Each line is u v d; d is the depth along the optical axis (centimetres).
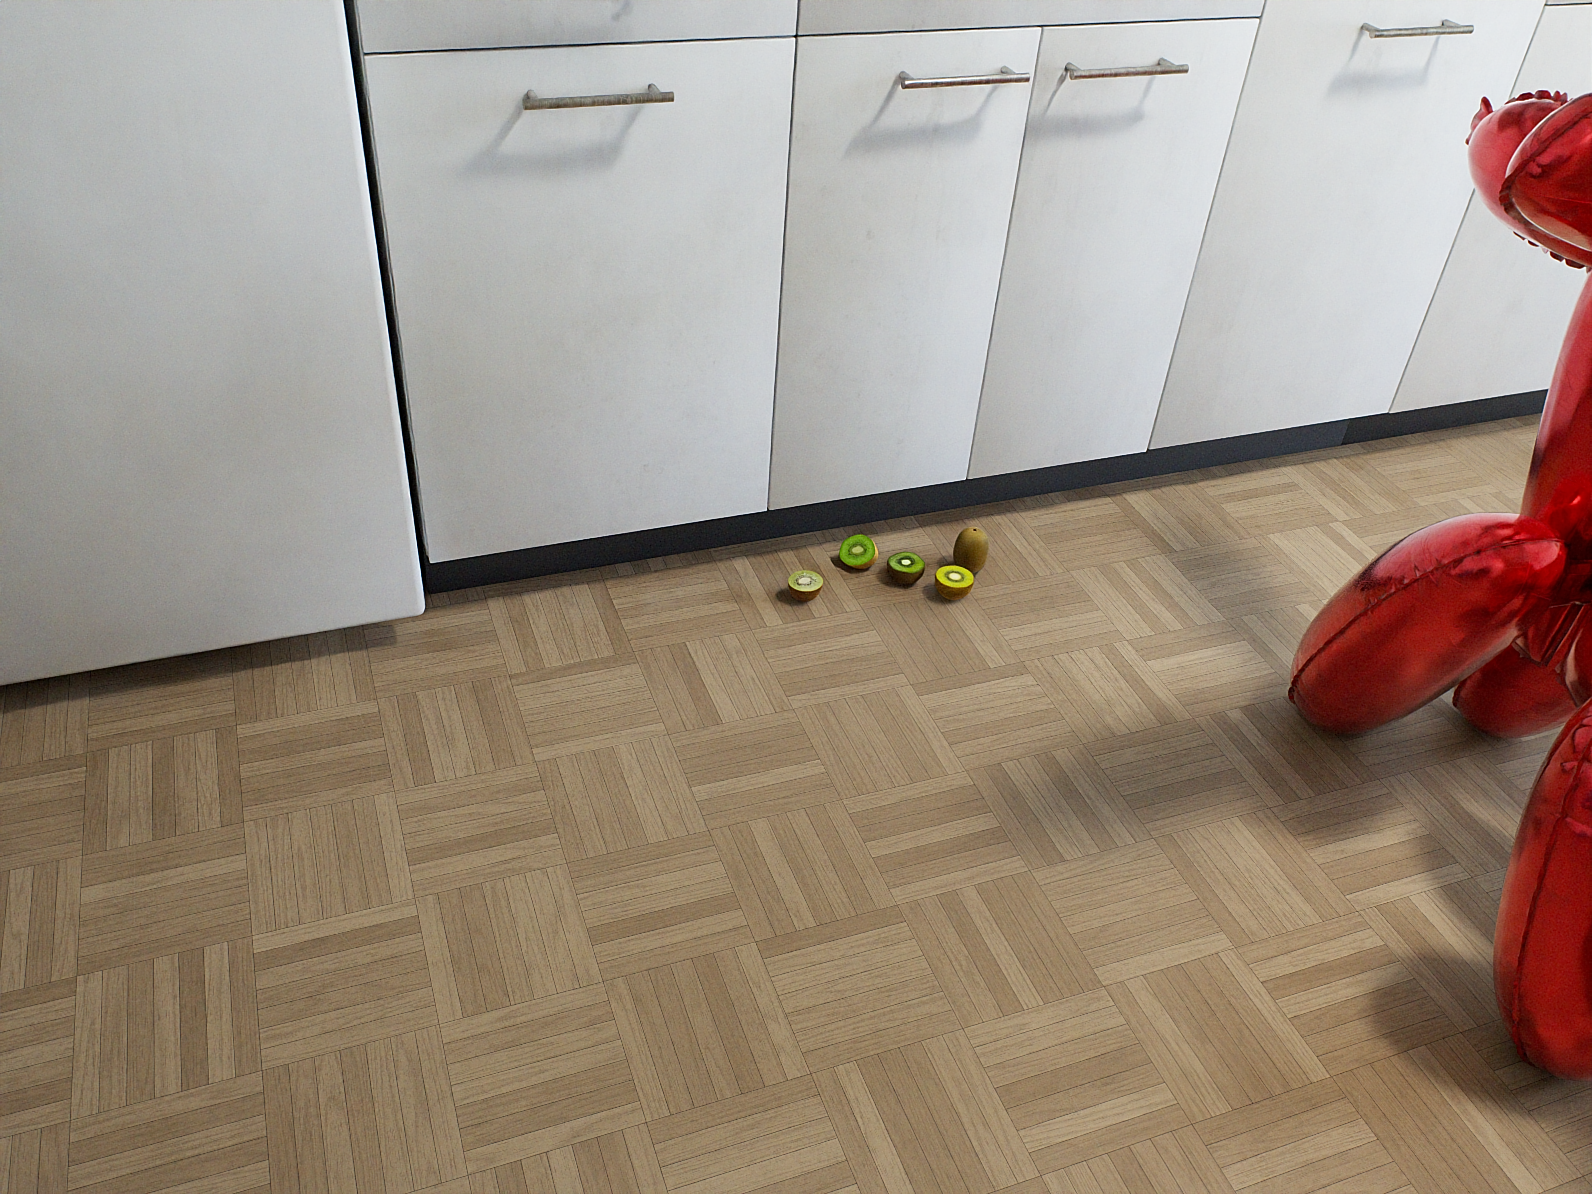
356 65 140.1
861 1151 121.6
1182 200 175.6
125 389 138.2
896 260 165.9
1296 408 206.9
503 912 139.9
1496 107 184.7
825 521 196.7
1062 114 161.7
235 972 132.2
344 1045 126.7
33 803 147.4
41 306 130.5
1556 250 142.2
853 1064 128.5
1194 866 150.9
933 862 148.9
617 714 164.3
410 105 135.0
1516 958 126.9
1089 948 141.1
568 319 155.2
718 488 177.4
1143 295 182.9
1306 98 172.7
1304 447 223.5
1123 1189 120.4
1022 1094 127.2
